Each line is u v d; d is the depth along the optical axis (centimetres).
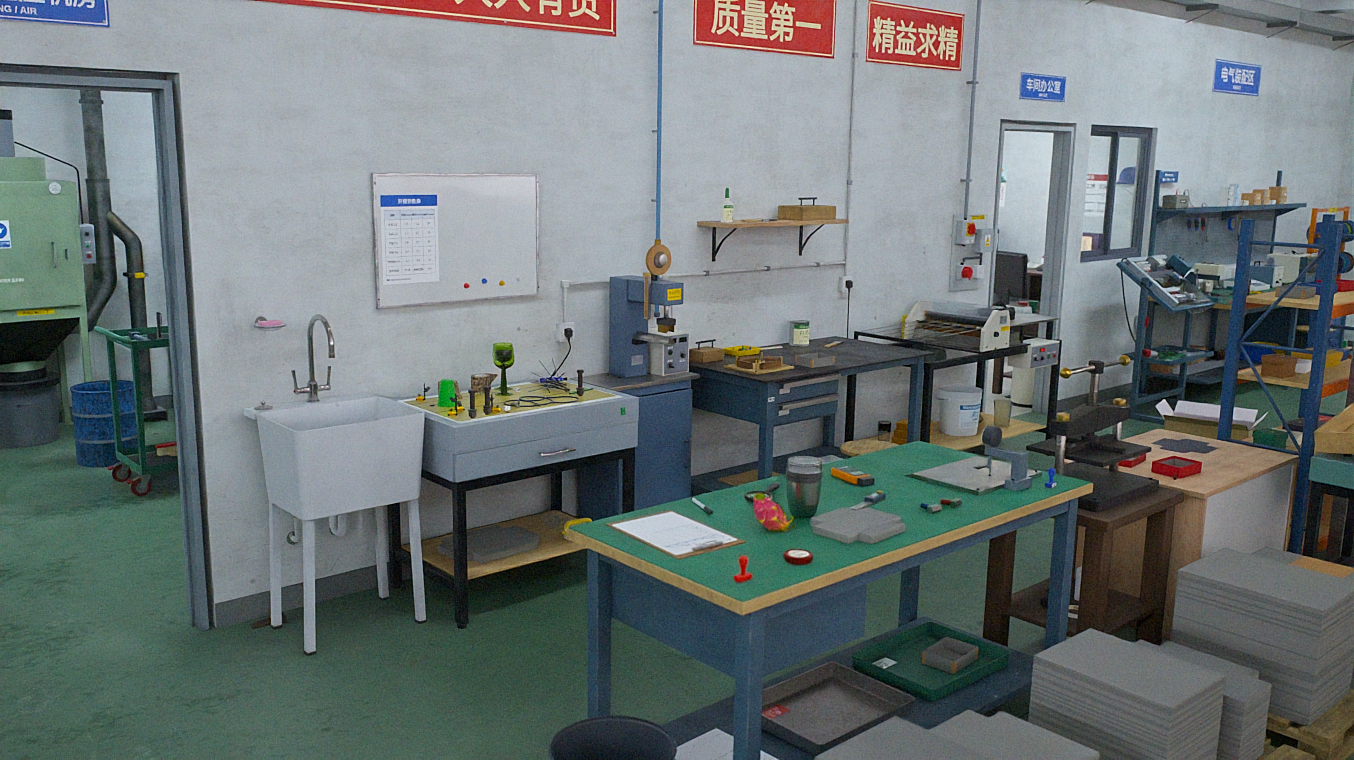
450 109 478.5
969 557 538.4
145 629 443.6
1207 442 509.1
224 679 403.1
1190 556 438.7
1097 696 307.5
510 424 447.2
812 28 612.6
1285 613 356.2
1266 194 983.3
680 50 555.6
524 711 383.6
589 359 548.1
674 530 315.9
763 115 599.5
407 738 364.8
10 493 612.7
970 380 765.3
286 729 369.2
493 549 474.0
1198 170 937.1
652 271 520.2
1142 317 817.4
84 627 444.5
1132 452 406.7
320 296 453.5
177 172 410.5
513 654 426.8
